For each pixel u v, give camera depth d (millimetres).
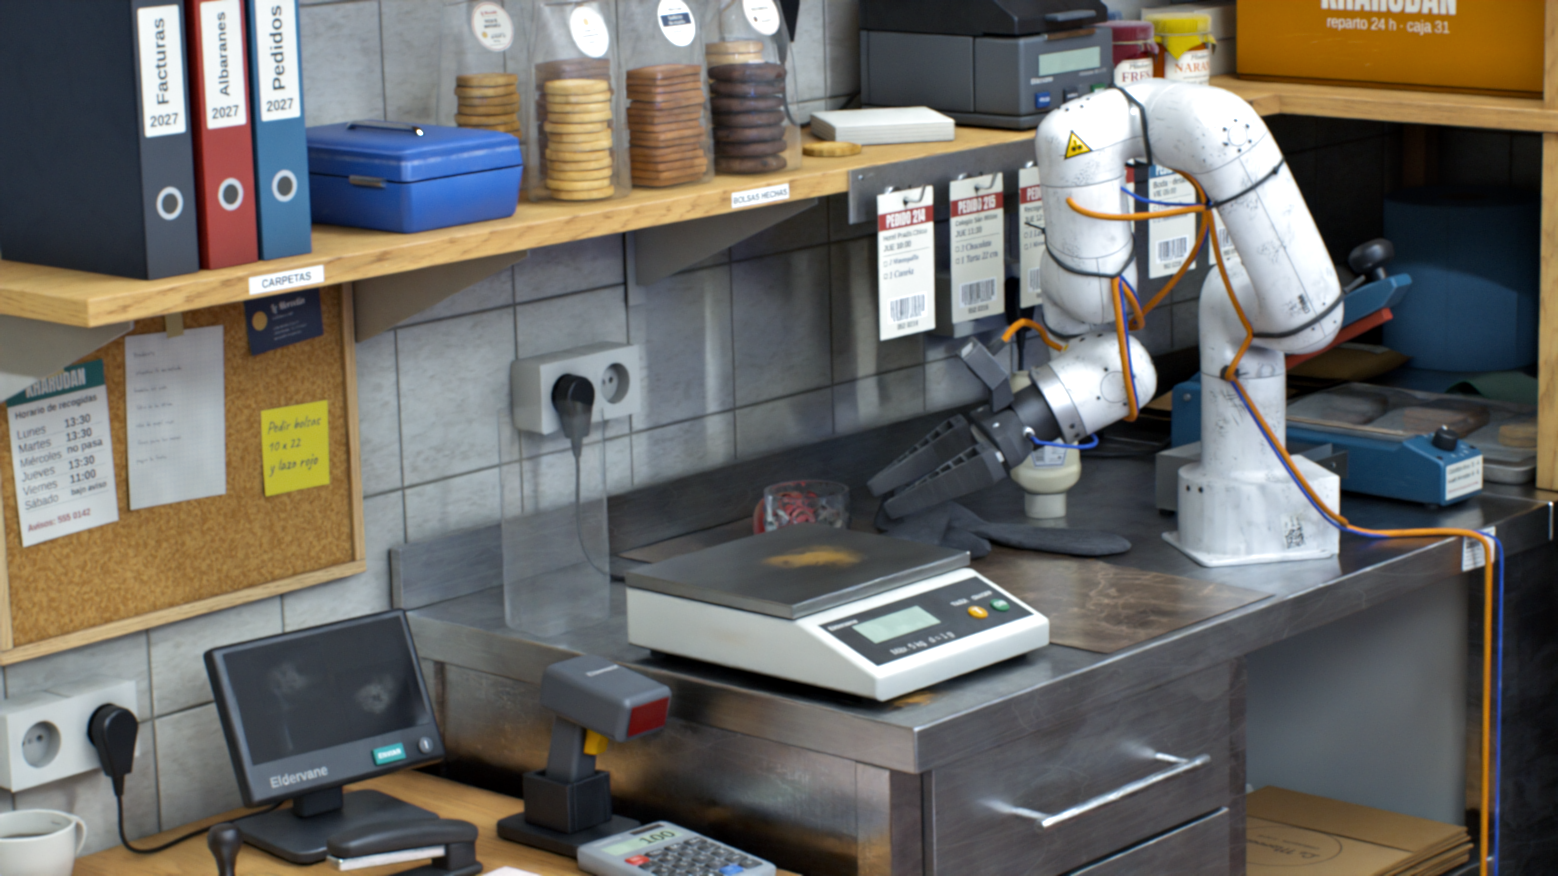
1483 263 4227
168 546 3048
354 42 3156
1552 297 3586
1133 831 3133
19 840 2864
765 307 3605
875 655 2926
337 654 3062
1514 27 3639
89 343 2741
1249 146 3183
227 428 3080
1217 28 3932
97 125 2721
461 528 3325
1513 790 3648
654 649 3072
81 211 2753
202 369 3051
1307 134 4296
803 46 3601
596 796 3022
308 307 3131
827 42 3626
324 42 3131
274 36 2774
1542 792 3714
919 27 3538
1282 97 3759
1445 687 3662
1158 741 3145
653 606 3062
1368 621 3713
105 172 2724
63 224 2771
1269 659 3808
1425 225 4240
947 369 3836
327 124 3068
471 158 2947
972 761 2947
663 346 3499
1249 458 3363
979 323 3801
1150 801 3147
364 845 2875
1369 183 4413
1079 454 3838
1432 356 4266
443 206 2933
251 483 3108
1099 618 3171
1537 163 4385
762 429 3623
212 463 3072
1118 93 3255
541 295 3367
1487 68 3668
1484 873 3524
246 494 3105
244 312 3079
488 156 2961
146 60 2685
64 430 2950
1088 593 3259
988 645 3002
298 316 3124
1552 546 3667
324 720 3037
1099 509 3595
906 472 3358
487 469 3343
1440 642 3657
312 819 3070
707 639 3024
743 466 3582
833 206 3663
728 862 2929
